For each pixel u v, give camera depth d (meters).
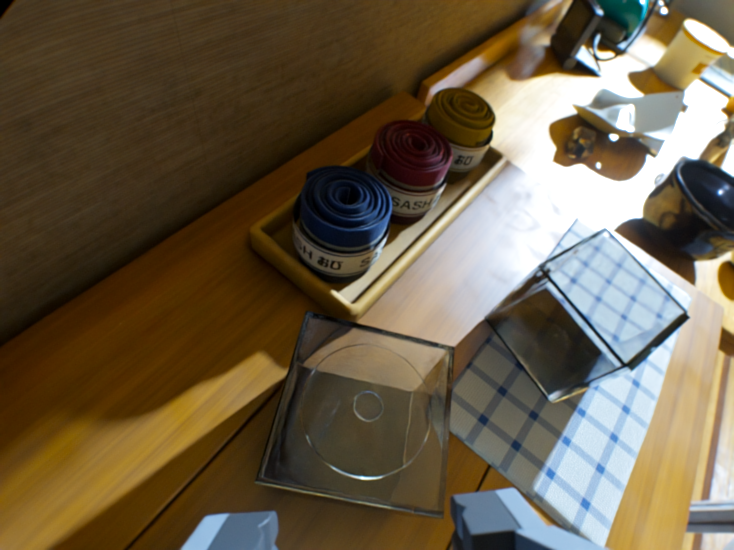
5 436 0.193
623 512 0.248
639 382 0.299
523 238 0.353
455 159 0.330
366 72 0.364
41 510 0.182
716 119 0.708
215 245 0.276
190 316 0.246
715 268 0.481
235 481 0.207
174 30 0.193
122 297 0.242
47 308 0.236
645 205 0.460
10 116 0.158
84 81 0.174
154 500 0.195
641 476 0.263
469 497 0.081
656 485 0.263
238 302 0.258
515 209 0.371
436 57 0.471
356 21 0.304
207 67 0.222
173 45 0.197
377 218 0.237
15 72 0.149
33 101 0.162
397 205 0.291
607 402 0.284
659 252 0.470
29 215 0.192
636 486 0.259
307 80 0.302
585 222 0.383
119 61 0.181
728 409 1.456
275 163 0.338
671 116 0.582
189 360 0.233
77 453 0.197
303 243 0.243
